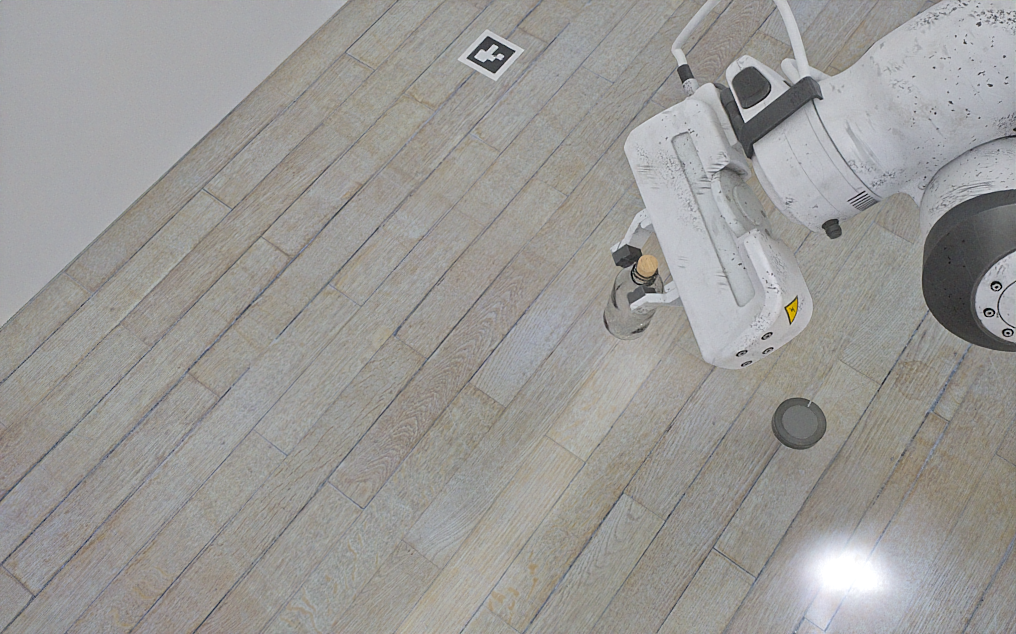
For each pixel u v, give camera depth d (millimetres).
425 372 1078
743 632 942
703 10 658
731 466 1016
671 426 1038
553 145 1208
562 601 962
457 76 1263
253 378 1084
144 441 1056
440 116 1235
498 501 1009
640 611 954
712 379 1060
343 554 992
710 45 1268
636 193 1171
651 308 690
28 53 946
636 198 1168
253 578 985
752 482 1007
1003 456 1008
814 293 1101
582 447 1032
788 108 570
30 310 1134
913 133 536
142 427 1063
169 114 1161
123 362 1099
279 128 1237
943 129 530
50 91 994
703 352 627
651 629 946
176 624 968
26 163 1021
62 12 952
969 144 543
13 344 1115
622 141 1206
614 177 1183
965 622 937
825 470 1009
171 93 1143
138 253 1163
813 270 1114
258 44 1224
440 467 1028
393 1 1326
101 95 1055
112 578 991
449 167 1200
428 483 1021
